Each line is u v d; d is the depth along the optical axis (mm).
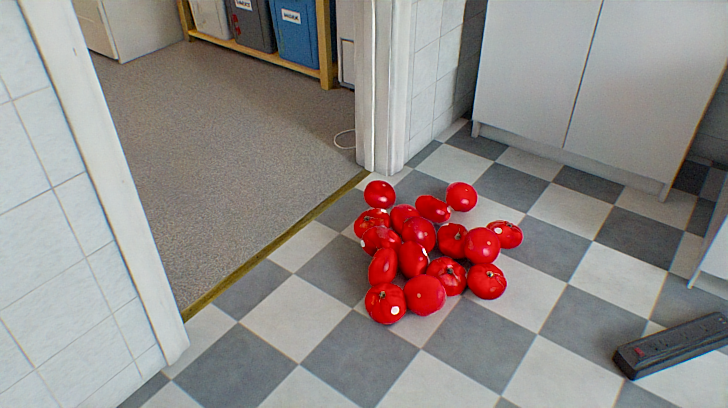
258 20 2296
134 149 1900
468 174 1751
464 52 1849
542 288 1358
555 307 1309
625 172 1668
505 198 1649
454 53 1788
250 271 1420
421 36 1564
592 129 1615
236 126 2015
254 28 2342
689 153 1823
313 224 1566
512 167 1779
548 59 1588
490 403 1111
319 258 1455
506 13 1594
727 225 1202
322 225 1562
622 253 1453
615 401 1110
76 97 786
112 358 1051
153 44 2573
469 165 1792
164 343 1147
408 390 1137
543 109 1681
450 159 1821
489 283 1286
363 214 1502
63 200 840
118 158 891
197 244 1505
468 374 1166
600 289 1352
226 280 1390
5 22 681
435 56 1684
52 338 920
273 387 1148
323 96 2195
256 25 2323
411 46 1539
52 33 725
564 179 1722
